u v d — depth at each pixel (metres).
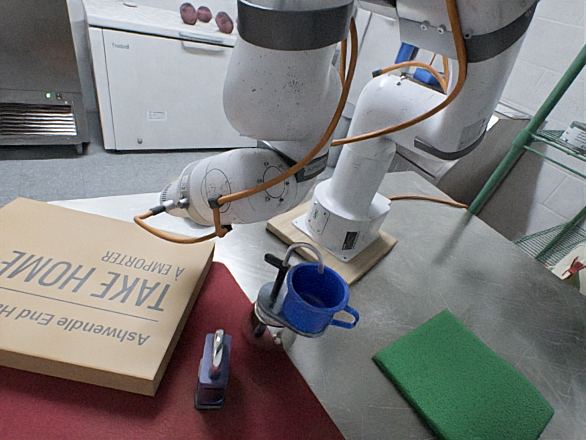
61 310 0.342
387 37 2.502
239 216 0.300
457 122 0.330
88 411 0.308
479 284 0.610
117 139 2.182
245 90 0.247
